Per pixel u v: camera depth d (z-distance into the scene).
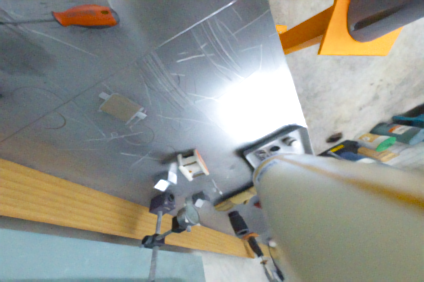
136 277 0.270
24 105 0.218
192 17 0.211
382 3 0.337
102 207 0.322
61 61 0.201
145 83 0.243
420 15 0.334
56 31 0.184
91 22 0.174
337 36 0.417
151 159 0.335
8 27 0.172
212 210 0.538
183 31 0.217
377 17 0.367
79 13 0.165
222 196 0.502
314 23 0.529
